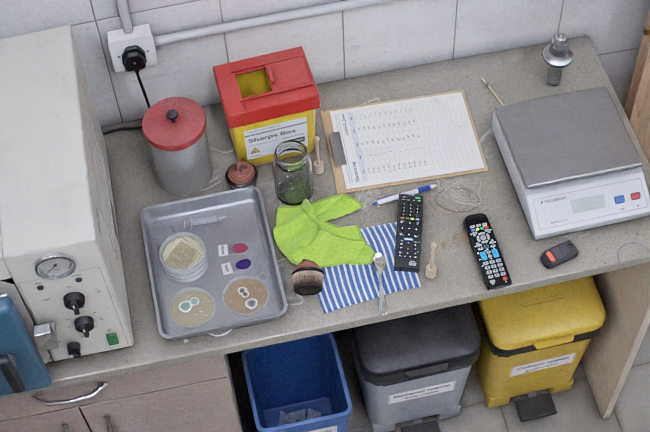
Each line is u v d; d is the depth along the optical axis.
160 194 2.407
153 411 2.447
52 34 2.129
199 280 2.283
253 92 2.421
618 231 2.320
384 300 2.242
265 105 2.272
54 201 1.913
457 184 2.397
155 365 2.202
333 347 2.814
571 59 2.465
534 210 2.296
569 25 2.583
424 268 2.287
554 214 2.298
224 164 2.445
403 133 2.470
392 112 2.503
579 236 2.317
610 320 2.815
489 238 2.294
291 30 2.406
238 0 2.300
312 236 2.307
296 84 2.295
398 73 2.571
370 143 2.458
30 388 2.104
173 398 2.416
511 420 3.043
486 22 2.516
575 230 2.305
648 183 2.384
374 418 2.964
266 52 2.444
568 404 3.062
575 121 2.378
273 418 3.065
